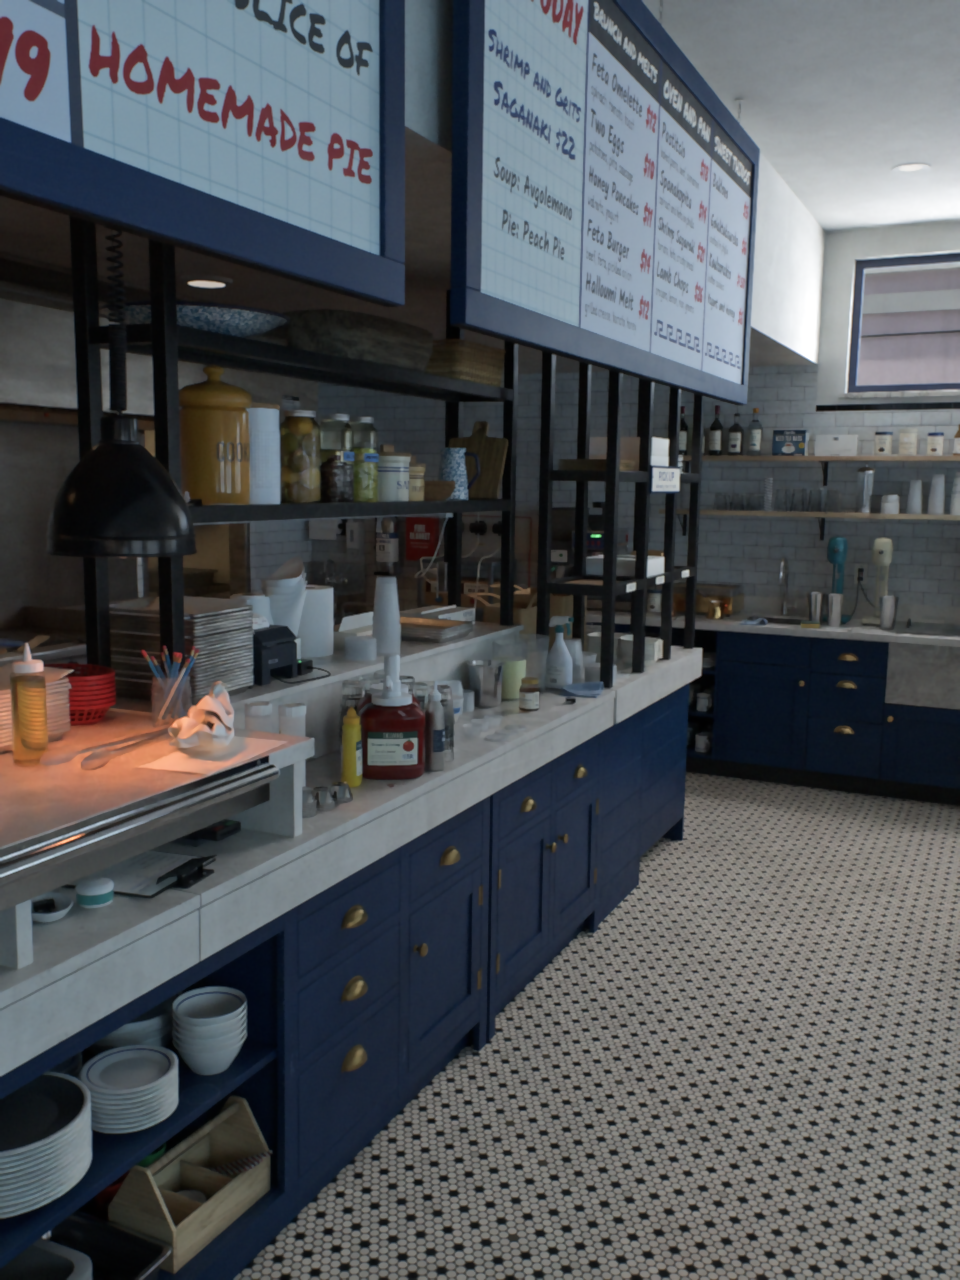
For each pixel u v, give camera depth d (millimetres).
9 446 5856
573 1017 3637
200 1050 2329
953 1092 3242
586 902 4208
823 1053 3442
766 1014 3683
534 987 3846
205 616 2716
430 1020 3118
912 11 3553
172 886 2137
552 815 3827
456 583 4360
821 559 6847
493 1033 3502
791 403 6816
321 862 2477
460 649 3891
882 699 6143
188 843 2370
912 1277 2494
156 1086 2162
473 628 4202
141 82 1525
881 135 4787
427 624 4058
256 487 2973
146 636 2733
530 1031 3541
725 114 4117
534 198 2695
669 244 3674
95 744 2272
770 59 3946
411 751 2911
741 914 4526
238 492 2837
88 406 2612
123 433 2146
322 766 3044
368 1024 2792
